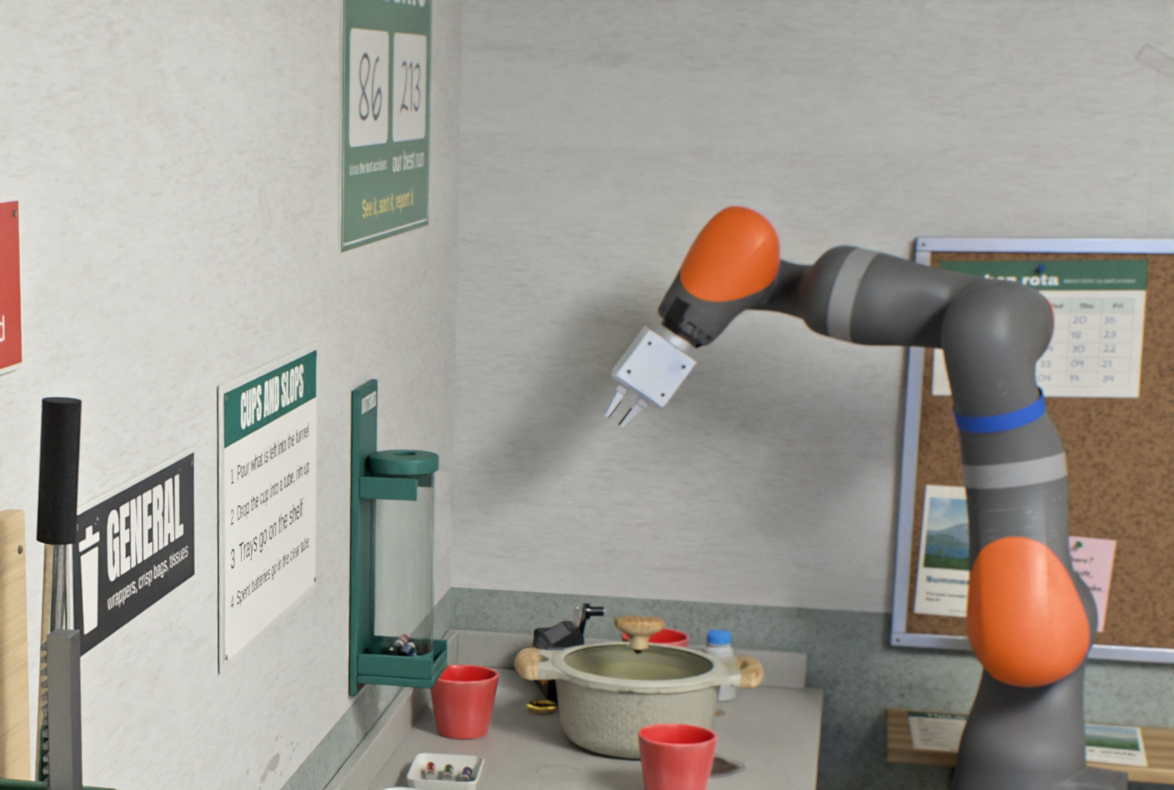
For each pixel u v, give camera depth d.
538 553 3.726
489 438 3.712
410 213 3.252
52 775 1.621
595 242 3.587
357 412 2.956
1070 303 3.358
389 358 3.184
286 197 2.569
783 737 3.331
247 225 2.415
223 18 2.281
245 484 2.447
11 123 1.737
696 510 3.625
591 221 3.582
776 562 3.600
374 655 3.024
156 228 2.106
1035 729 3.085
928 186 3.405
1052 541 3.005
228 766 2.469
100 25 1.922
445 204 3.536
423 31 3.267
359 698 3.121
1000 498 3.031
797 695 3.559
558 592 3.729
